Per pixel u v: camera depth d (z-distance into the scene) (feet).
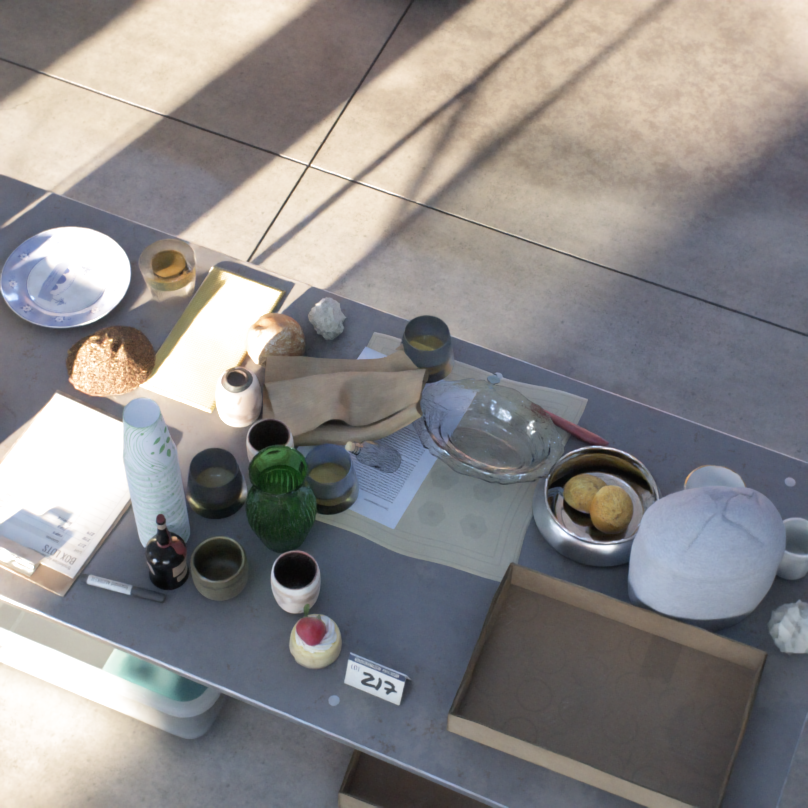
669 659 8.710
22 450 9.351
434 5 14.840
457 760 8.408
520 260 13.290
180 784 10.892
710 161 13.882
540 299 13.081
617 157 13.895
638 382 12.663
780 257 13.337
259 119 14.075
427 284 13.148
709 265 13.285
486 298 13.080
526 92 14.284
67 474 9.270
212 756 10.997
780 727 8.531
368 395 9.529
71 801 10.824
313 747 11.038
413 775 10.928
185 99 14.186
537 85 14.330
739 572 8.282
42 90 14.214
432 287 13.132
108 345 9.605
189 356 9.721
